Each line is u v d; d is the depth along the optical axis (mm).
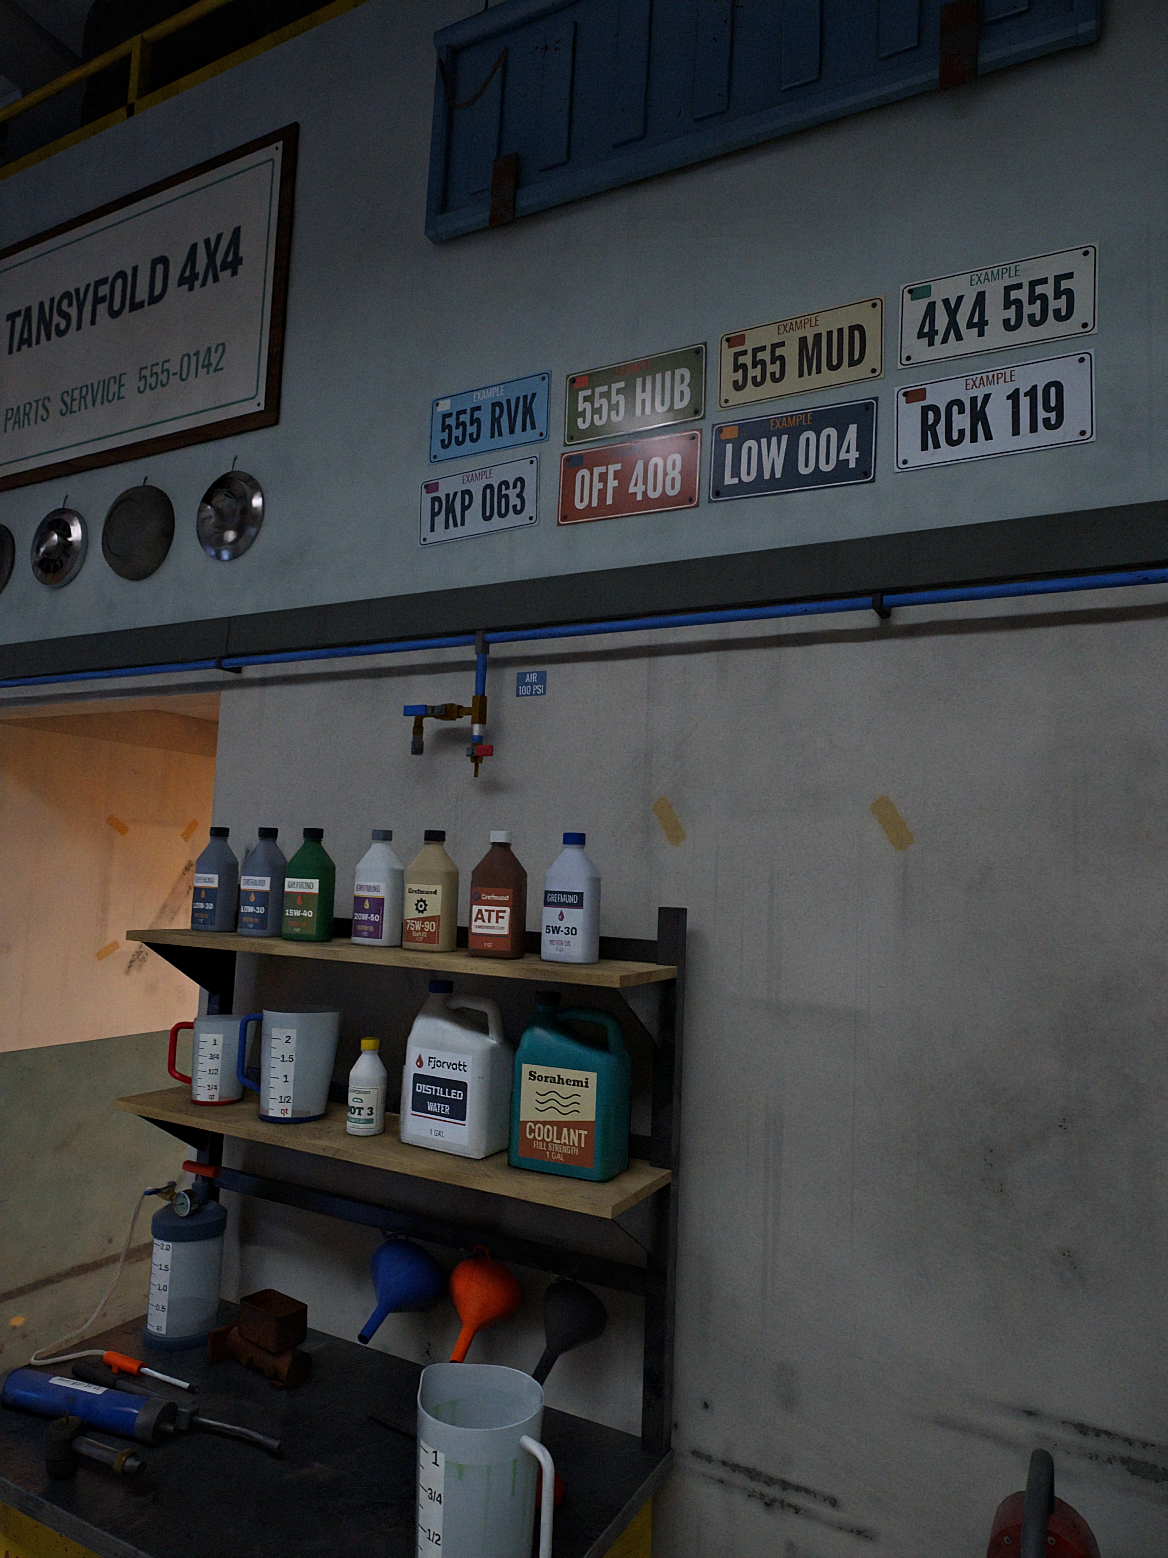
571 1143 1618
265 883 2022
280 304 2448
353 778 2214
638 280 1984
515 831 2000
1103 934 1494
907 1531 1540
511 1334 1894
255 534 2419
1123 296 1562
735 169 1906
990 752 1594
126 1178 3570
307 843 1978
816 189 1823
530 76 2125
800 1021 1694
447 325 2206
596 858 1908
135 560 2567
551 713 1988
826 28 1812
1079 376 1578
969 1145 1552
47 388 2872
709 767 1818
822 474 1762
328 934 1962
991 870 1576
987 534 1602
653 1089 1717
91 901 3457
